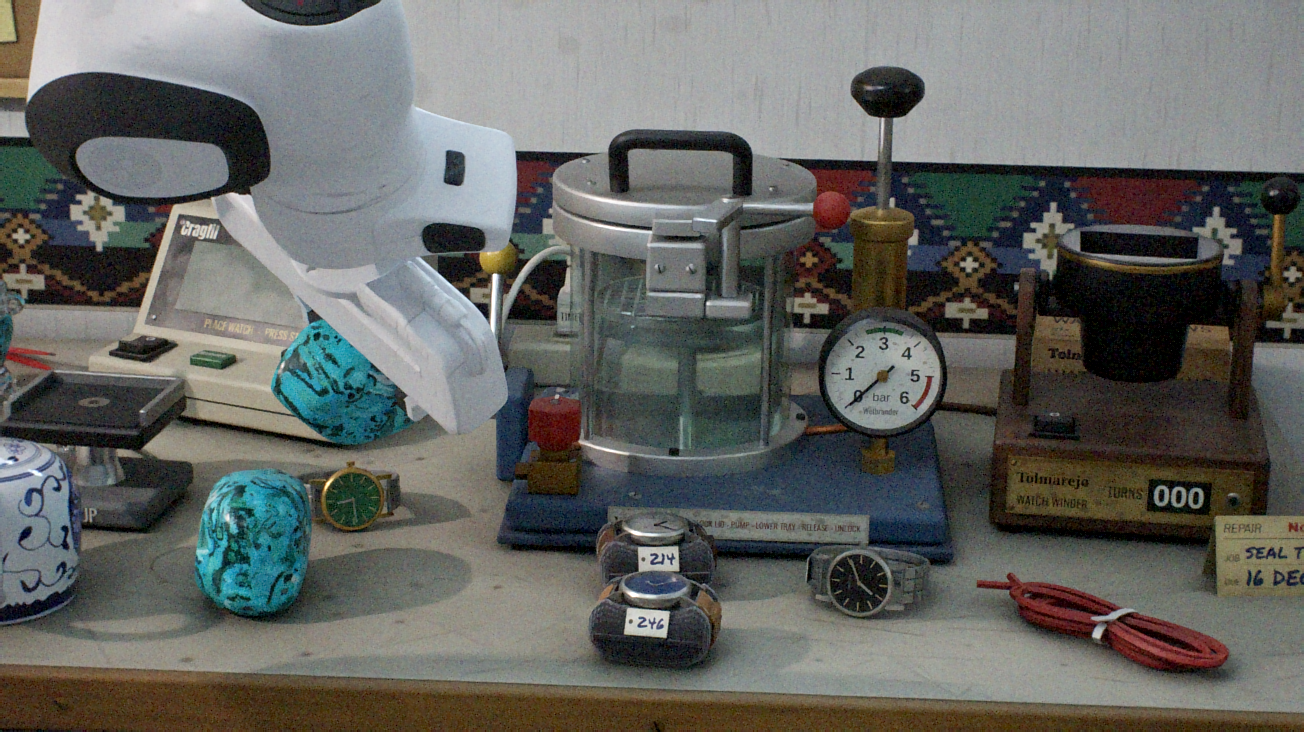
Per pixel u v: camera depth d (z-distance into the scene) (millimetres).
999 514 1493
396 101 1175
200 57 1134
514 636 1339
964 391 1771
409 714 1277
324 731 1283
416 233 1239
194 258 1728
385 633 1340
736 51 1778
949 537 1465
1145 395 1570
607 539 1394
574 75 1789
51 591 1352
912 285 1819
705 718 1269
